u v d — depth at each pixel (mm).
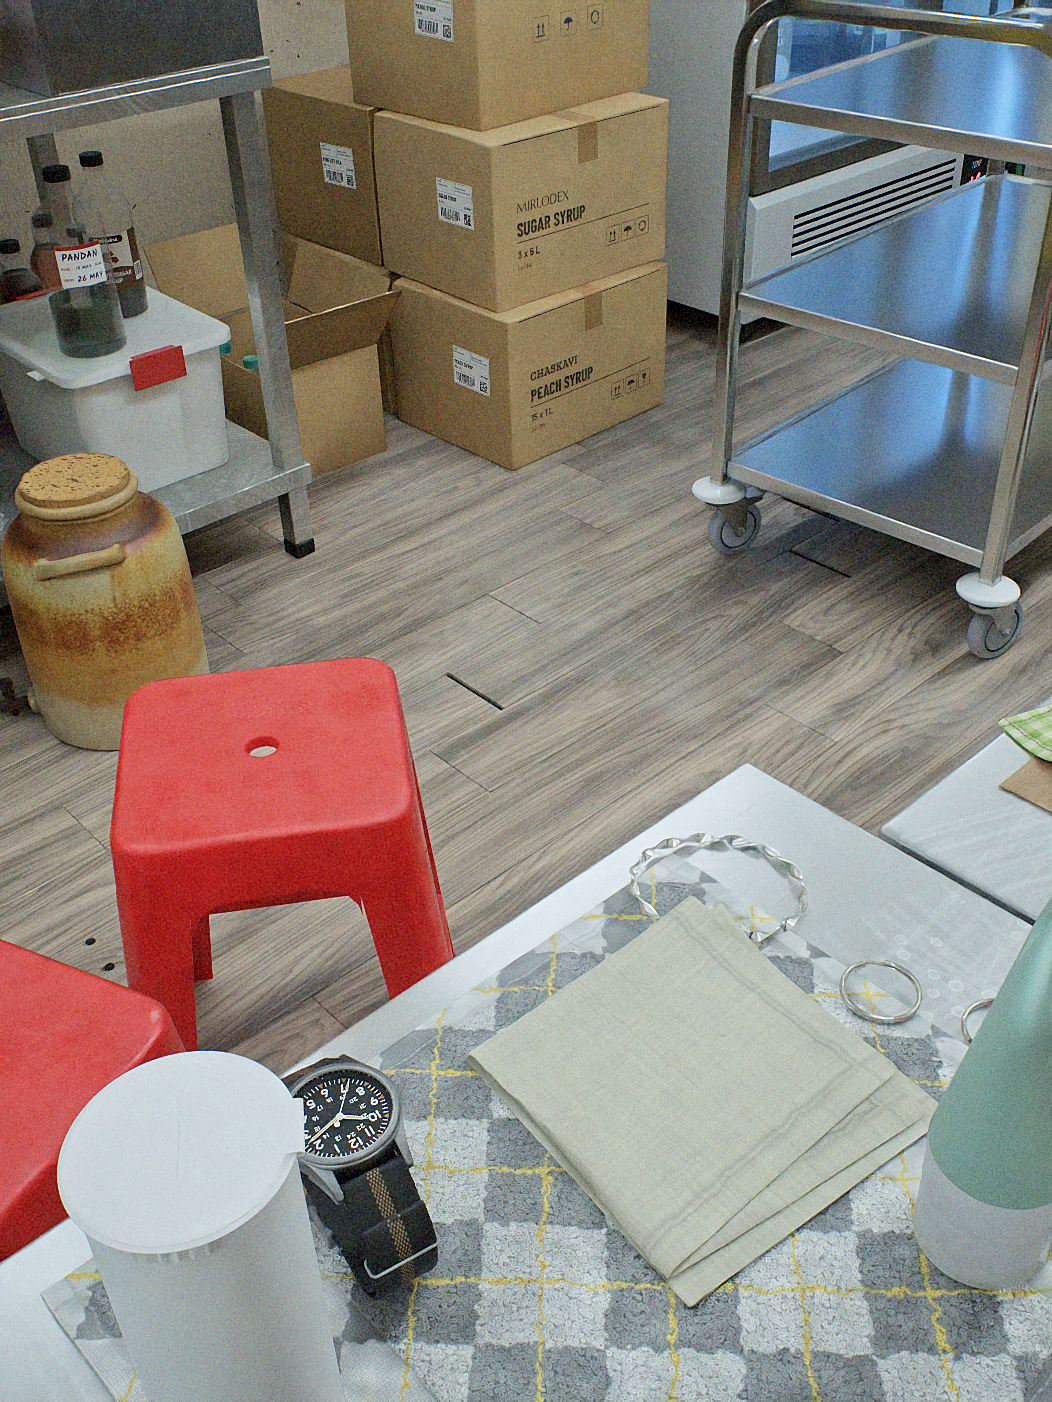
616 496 2563
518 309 2534
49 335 2209
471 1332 413
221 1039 1541
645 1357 406
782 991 513
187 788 1191
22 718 2045
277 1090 319
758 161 2837
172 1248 288
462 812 1845
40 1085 936
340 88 2719
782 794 618
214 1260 296
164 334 2199
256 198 2057
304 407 2573
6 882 1758
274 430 2274
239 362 2816
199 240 2728
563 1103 472
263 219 2080
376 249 2732
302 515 2369
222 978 1615
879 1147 460
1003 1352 404
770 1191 446
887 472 2215
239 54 1930
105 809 1870
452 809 1851
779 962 531
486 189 2401
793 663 2108
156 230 2939
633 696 2048
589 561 2372
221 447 2306
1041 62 2066
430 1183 455
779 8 1829
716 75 2817
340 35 3043
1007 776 624
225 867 1143
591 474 2638
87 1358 410
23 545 1836
